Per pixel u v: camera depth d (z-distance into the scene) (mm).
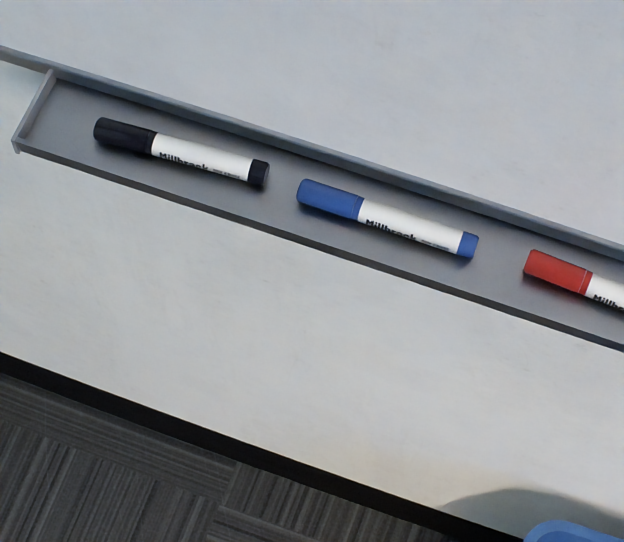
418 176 923
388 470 1627
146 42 892
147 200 1160
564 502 1497
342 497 1811
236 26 834
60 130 958
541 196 886
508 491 1533
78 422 1860
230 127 947
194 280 1290
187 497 1815
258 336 1366
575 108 780
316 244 912
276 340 1357
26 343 1711
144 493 1817
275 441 1692
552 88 771
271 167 946
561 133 810
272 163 948
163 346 1510
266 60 858
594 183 847
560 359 1145
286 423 1604
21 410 1866
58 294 1482
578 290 895
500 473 1483
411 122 863
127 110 966
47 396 1876
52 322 1585
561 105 783
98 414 1865
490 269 913
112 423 1860
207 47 870
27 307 1569
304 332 1308
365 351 1295
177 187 938
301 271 1177
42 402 1872
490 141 848
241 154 950
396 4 753
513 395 1259
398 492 1700
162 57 902
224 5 817
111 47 915
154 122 961
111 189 1167
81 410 1867
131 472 1829
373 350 1285
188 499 1814
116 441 1848
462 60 779
